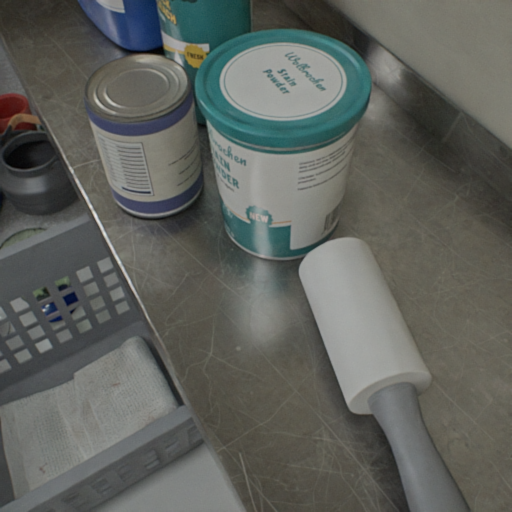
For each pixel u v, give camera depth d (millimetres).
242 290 423
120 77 421
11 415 904
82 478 627
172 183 441
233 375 382
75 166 505
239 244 443
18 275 841
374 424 360
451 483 305
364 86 358
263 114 346
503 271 429
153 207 454
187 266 437
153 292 423
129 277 431
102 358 930
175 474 864
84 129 534
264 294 420
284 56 381
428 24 478
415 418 326
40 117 567
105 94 408
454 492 302
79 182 493
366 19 548
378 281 368
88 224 855
